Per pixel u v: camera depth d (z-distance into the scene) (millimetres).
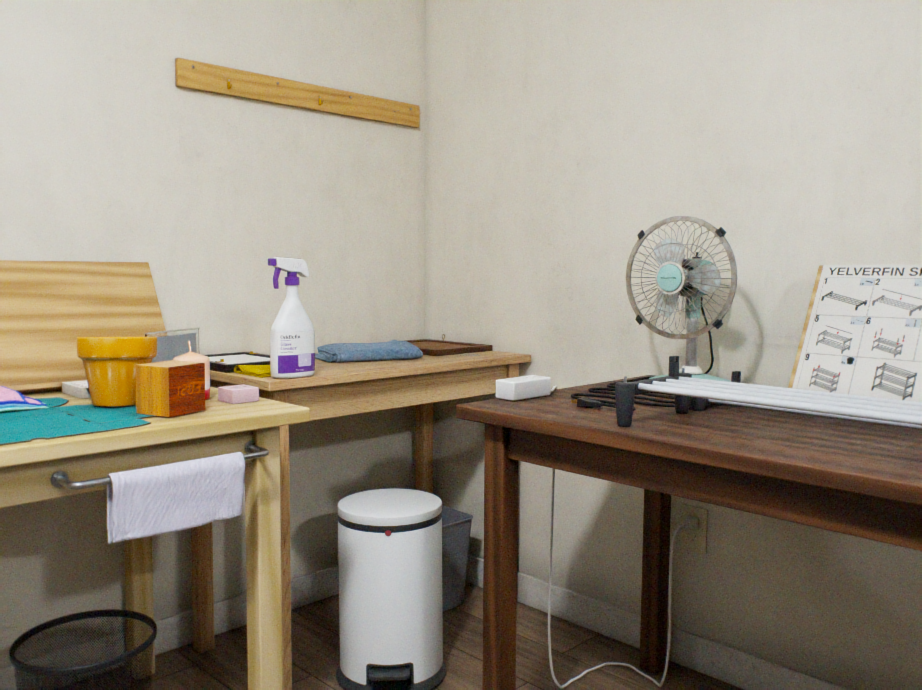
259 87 2207
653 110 2056
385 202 2564
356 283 2503
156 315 1947
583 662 2086
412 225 2649
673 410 1540
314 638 2212
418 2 2606
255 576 1540
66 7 1866
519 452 1547
